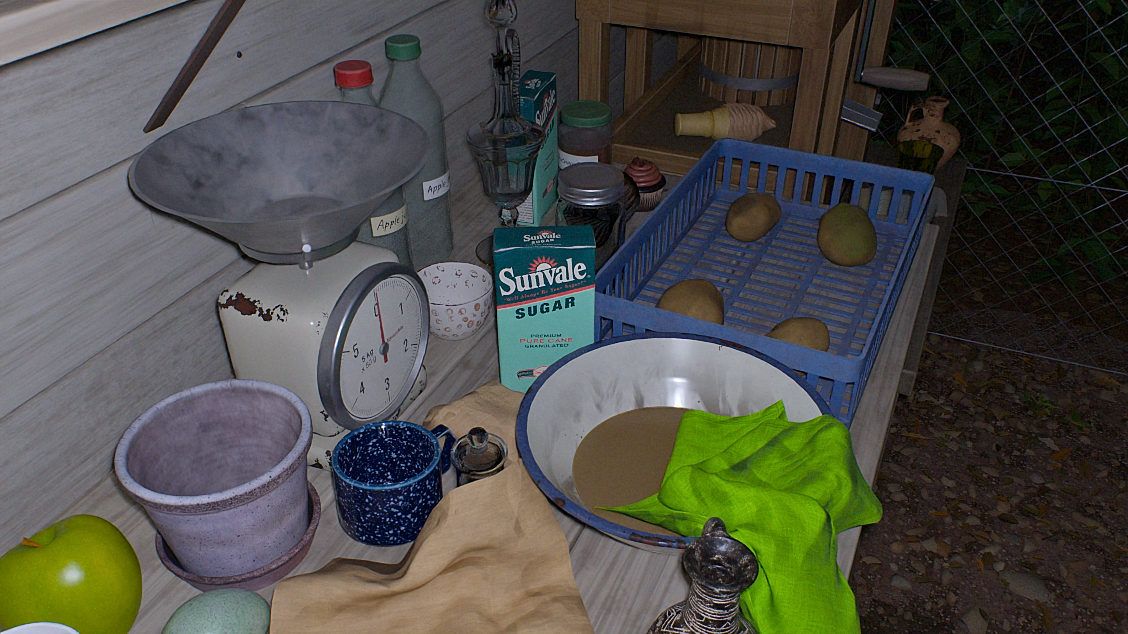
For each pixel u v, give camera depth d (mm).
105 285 786
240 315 766
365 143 813
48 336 747
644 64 1588
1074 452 2114
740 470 751
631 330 1000
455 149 1273
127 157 774
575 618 683
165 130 803
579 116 1195
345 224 711
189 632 621
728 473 749
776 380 810
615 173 1007
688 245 1152
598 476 774
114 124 755
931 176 1108
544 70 1473
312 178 819
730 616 580
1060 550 1877
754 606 665
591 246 807
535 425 767
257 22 873
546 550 717
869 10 1323
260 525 683
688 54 1771
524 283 824
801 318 933
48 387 763
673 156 1397
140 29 756
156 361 858
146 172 727
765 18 1254
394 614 690
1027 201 3005
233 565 698
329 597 667
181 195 738
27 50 479
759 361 823
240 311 765
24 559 626
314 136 826
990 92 2603
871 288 1066
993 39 2607
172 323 865
